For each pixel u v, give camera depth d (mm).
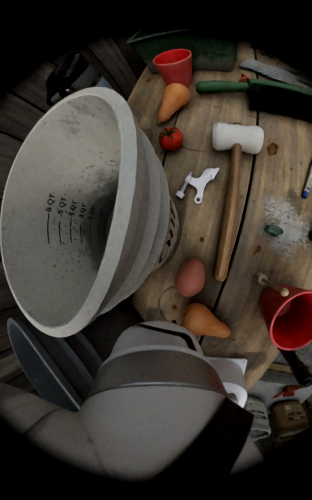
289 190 214
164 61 193
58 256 214
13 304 251
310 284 212
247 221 249
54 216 213
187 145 272
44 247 195
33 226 179
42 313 118
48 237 205
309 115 147
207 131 254
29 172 140
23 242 163
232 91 204
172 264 304
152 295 325
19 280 137
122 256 65
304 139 181
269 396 693
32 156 127
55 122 101
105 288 68
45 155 139
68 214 239
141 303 337
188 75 209
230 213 224
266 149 218
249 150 208
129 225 62
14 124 136
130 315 306
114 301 110
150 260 129
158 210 95
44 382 197
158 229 122
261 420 502
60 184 194
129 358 54
